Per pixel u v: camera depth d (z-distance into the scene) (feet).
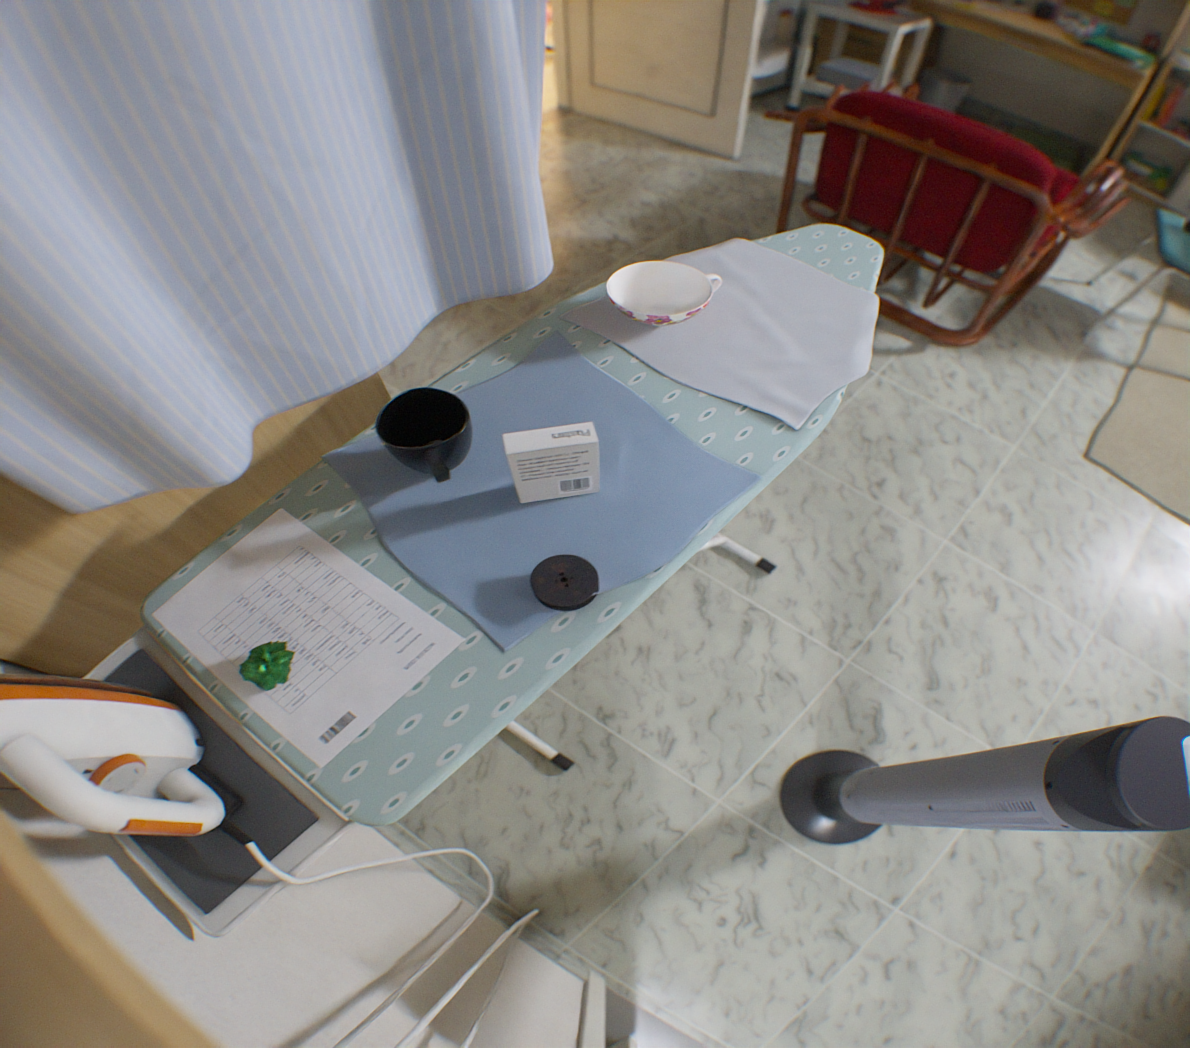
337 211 1.216
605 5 6.624
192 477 1.412
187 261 1.101
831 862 3.963
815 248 2.640
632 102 7.915
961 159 4.237
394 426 1.983
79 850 1.470
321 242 1.243
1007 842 3.956
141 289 1.075
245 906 1.486
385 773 1.636
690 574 5.001
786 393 2.219
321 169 1.106
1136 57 5.742
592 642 1.825
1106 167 5.171
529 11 1.169
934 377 5.967
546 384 2.251
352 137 1.131
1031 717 4.388
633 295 2.404
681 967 3.653
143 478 1.361
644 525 1.980
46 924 0.459
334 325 1.459
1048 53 6.377
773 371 2.274
